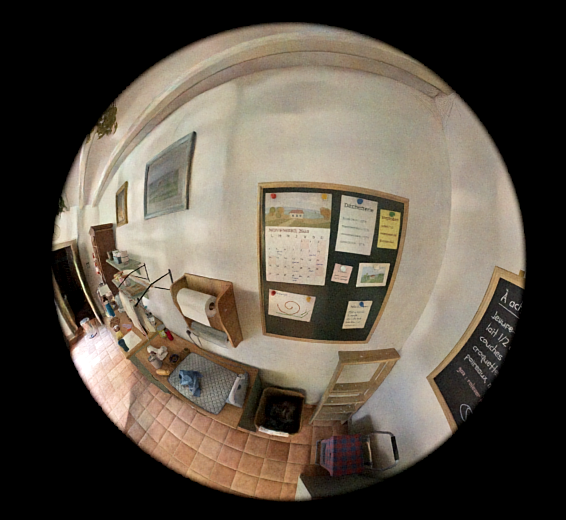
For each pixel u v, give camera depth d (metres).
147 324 0.483
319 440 0.527
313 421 0.782
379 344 0.585
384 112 0.250
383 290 0.481
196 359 0.749
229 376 0.690
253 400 0.679
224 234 0.533
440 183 0.290
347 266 0.479
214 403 0.464
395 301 0.494
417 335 0.470
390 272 0.454
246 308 0.635
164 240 0.616
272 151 0.400
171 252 0.630
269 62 0.182
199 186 0.482
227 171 0.446
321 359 0.679
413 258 0.423
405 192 0.356
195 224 0.543
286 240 0.489
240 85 0.278
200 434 0.440
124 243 0.783
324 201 0.425
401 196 0.366
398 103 0.204
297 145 0.380
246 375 0.708
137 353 0.536
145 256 0.718
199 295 0.527
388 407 0.407
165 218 0.568
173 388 0.449
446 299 0.334
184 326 0.859
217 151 0.420
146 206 0.564
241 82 0.269
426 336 0.401
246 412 0.530
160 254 0.661
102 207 0.819
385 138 0.301
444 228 0.345
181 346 0.823
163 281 0.737
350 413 0.666
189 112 0.341
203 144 0.412
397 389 0.431
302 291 0.542
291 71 0.228
